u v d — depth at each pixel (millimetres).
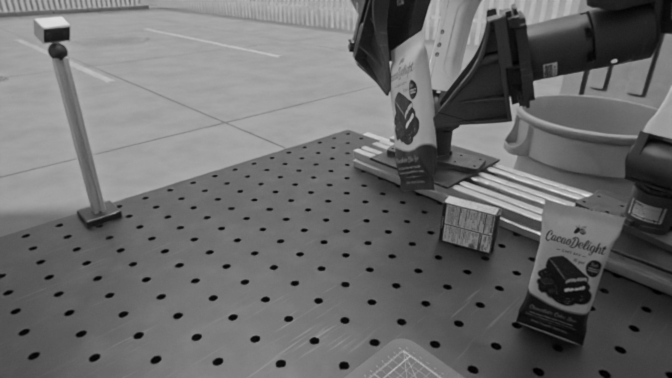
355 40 586
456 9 822
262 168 1019
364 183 946
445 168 901
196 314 586
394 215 822
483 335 551
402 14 560
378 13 530
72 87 716
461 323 575
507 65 415
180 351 529
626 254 628
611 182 1528
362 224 793
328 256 704
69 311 595
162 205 859
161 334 554
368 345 537
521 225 757
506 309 593
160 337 549
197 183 947
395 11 555
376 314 585
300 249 722
